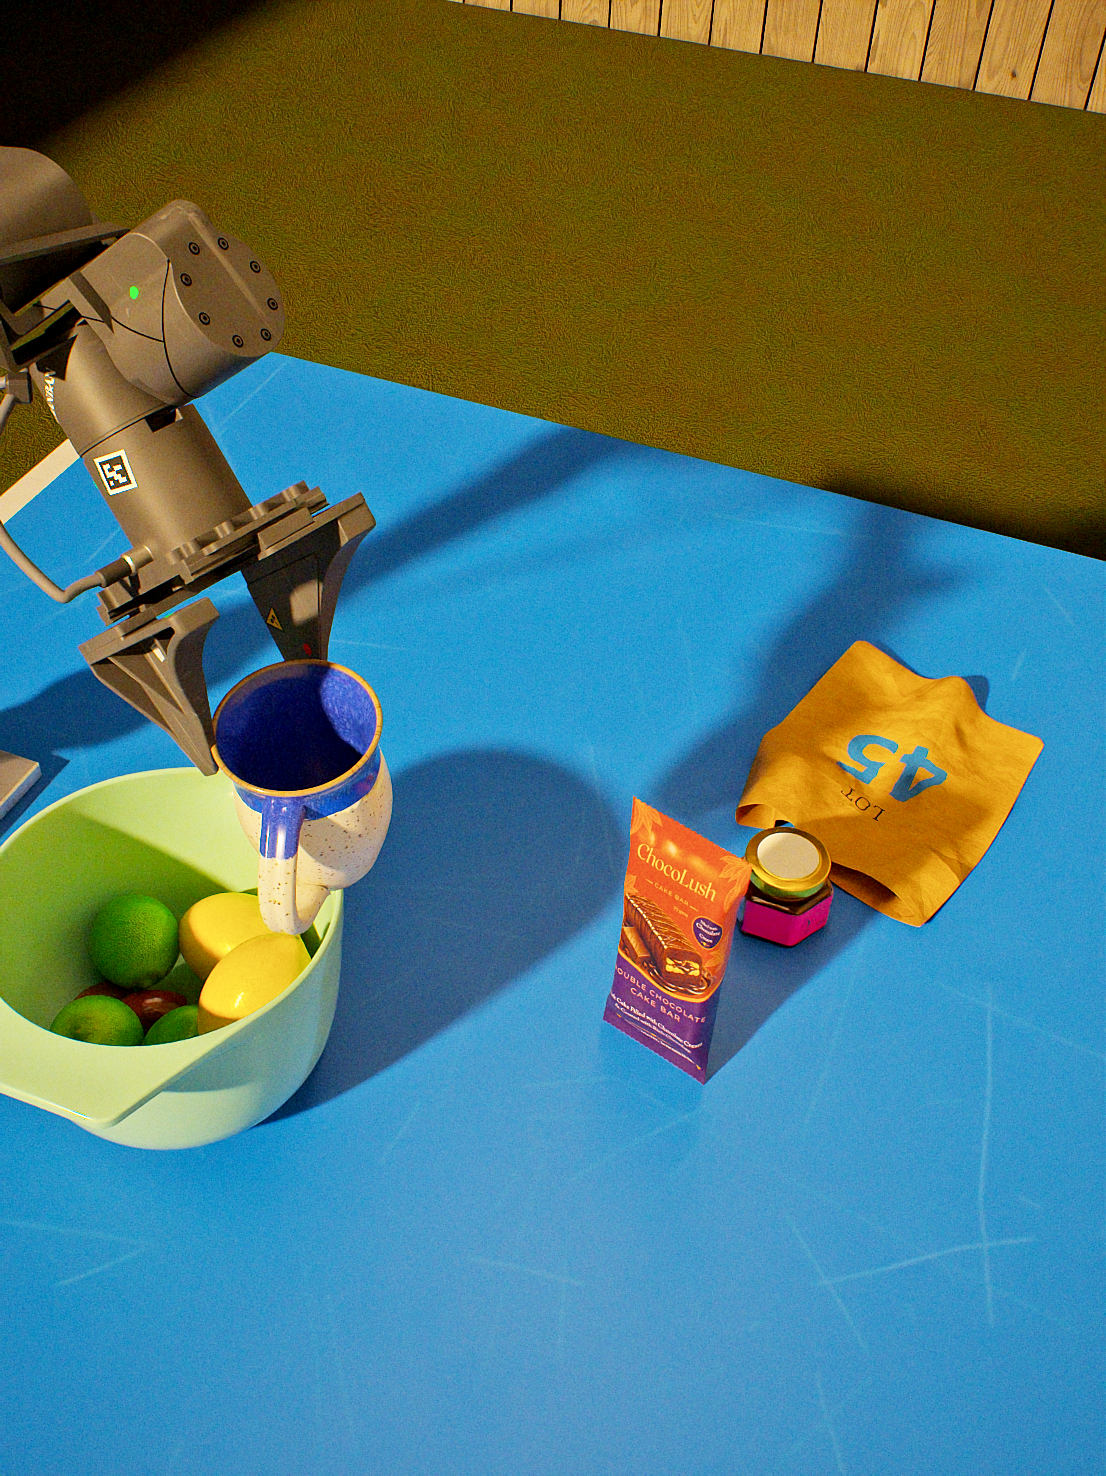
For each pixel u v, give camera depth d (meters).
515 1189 0.890
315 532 0.723
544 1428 0.793
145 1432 0.783
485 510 1.369
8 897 0.880
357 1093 0.932
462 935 1.023
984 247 3.481
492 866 1.068
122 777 0.910
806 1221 0.883
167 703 0.724
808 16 4.180
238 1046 0.798
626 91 4.052
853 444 2.872
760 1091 0.945
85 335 0.670
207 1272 0.846
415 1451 0.782
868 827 1.106
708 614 1.276
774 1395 0.810
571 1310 0.839
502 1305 0.840
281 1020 0.811
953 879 1.067
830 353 3.110
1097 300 3.321
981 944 1.035
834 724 1.181
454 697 1.191
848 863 1.057
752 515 1.380
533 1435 0.790
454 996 0.987
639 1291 0.849
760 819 1.109
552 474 1.414
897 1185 0.902
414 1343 0.822
